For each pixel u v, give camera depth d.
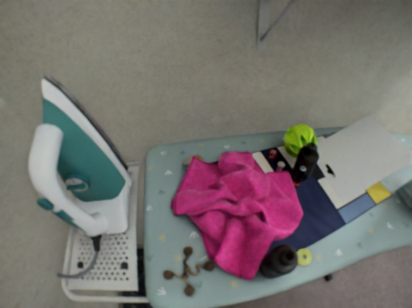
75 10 0.253
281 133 0.492
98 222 0.305
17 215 0.335
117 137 0.473
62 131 0.226
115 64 0.344
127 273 0.296
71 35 0.278
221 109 0.465
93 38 0.293
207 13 0.302
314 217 0.333
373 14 0.321
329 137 0.436
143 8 0.276
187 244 0.313
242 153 0.427
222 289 0.263
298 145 0.383
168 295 0.256
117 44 0.315
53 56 0.295
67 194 0.564
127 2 0.262
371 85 0.454
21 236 0.336
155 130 0.479
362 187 0.339
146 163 0.435
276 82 0.430
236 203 0.343
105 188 0.324
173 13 0.294
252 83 0.426
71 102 0.241
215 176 0.400
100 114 0.417
